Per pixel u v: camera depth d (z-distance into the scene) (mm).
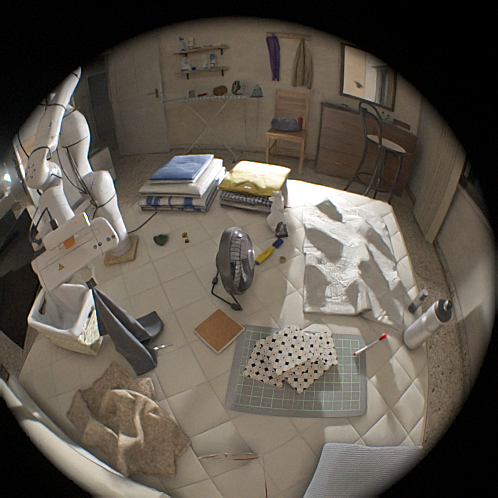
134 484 236
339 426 450
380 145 1424
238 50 1785
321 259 791
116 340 506
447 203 1333
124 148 3162
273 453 424
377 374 526
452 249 1367
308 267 744
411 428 396
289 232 899
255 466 404
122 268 805
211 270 785
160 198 978
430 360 1028
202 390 536
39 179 333
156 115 2636
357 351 568
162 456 399
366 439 412
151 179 960
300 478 371
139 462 392
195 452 429
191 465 405
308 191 1108
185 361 587
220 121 2679
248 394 524
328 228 904
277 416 486
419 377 492
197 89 2342
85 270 808
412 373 506
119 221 746
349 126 1897
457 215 1268
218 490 361
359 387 508
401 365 530
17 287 1144
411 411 430
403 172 2010
